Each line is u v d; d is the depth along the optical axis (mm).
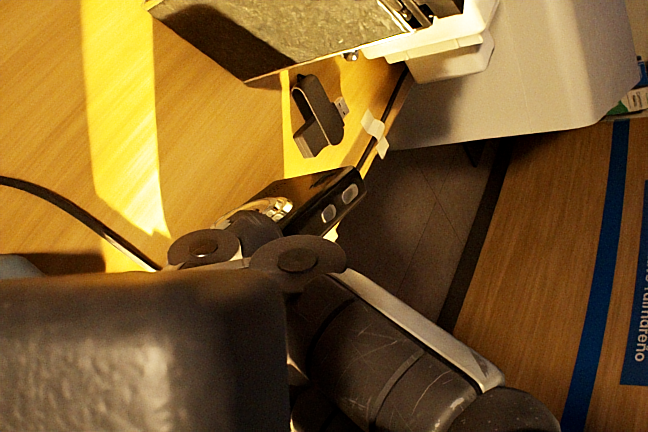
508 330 1902
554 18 796
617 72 1067
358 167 388
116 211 250
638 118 2249
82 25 236
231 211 283
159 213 269
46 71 222
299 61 275
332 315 113
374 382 100
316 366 111
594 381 1575
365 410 101
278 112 336
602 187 2108
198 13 252
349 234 1741
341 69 385
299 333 115
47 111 223
